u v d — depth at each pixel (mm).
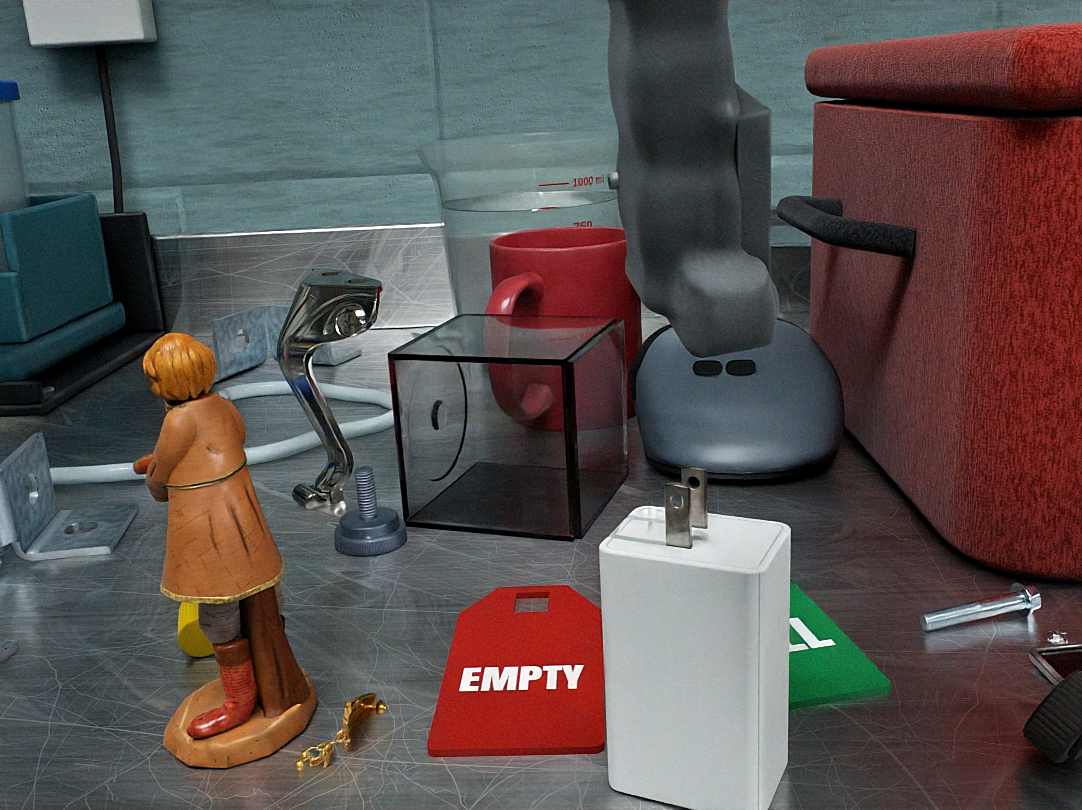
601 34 788
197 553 298
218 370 708
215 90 811
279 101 811
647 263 181
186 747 306
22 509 452
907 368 445
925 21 777
